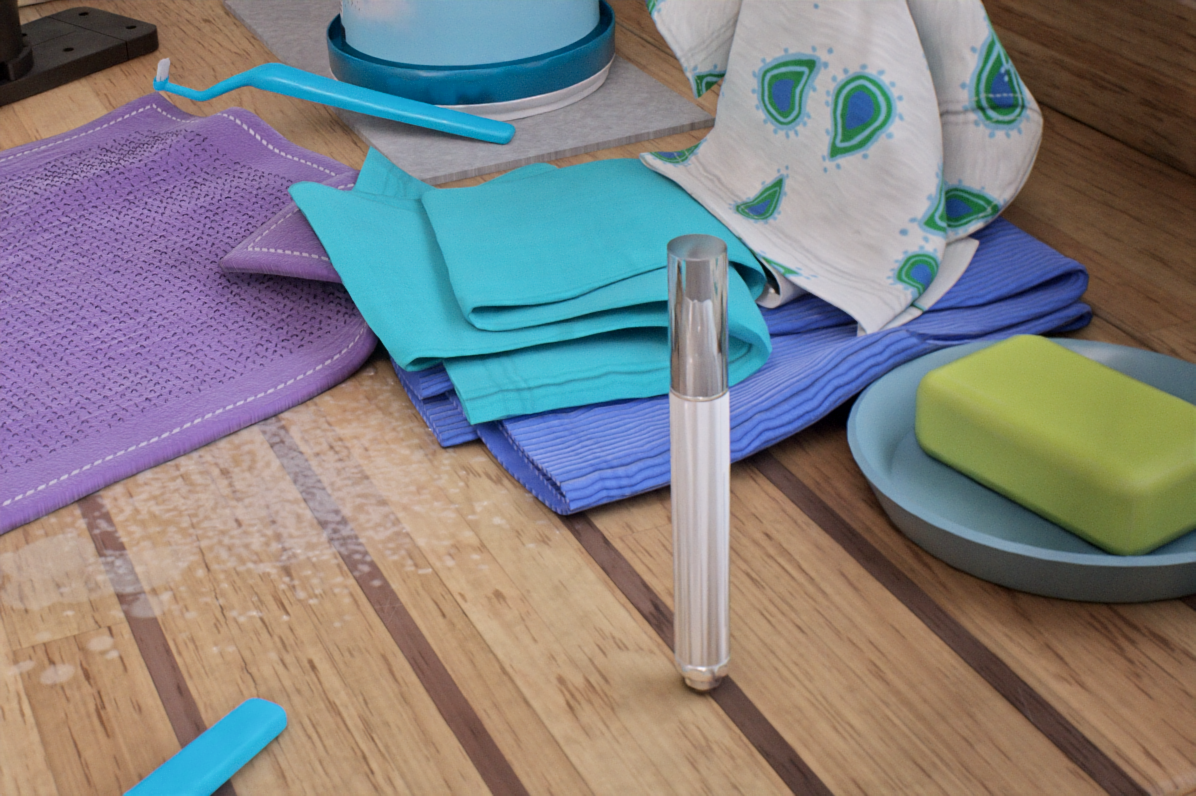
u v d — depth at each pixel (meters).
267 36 1.013
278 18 1.039
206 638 0.550
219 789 0.491
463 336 0.650
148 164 0.852
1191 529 0.544
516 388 0.626
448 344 0.644
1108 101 0.807
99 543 0.598
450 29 0.865
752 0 0.705
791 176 0.704
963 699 0.498
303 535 0.593
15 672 0.543
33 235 0.806
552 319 0.647
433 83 0.868
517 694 0.516
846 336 0.652
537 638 0.537
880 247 0.669
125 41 1.003
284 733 0.509
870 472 0.563
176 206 0.817
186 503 0.615
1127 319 0.671
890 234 0.667
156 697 0.527
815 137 0.689
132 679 0.536
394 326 0.655
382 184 0.777
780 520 0.579
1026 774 0.472
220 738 0.497
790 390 0.606
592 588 0.556
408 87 0.874
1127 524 0.530
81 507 0.618
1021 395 0.568
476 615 0.549
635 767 0.486
